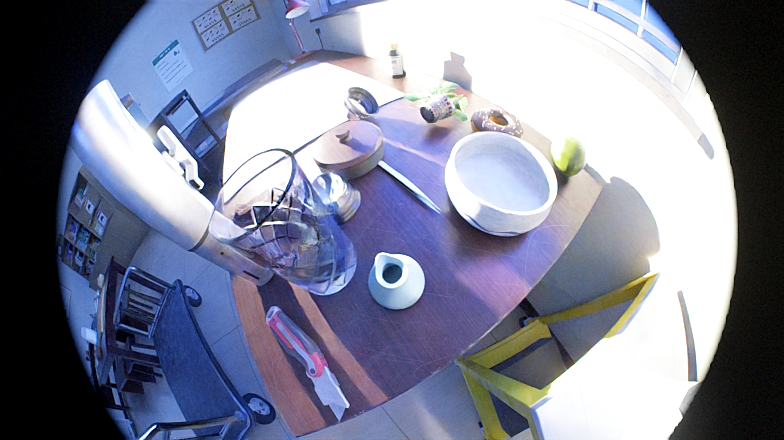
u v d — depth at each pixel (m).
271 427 0.668
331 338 0.228
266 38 1.540
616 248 0.300
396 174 0.318
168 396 0.637
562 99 0.264
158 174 0.090
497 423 0.479
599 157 0.260
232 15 0.962
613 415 0.084
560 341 0.660
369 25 0.548
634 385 0.091
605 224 0.312
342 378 0.204
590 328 0.460
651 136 0.128
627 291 0.243
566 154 0.251
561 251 0.238
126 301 0.652
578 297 0.484
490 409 0.514
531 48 0.238
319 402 0.189
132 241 1.449
